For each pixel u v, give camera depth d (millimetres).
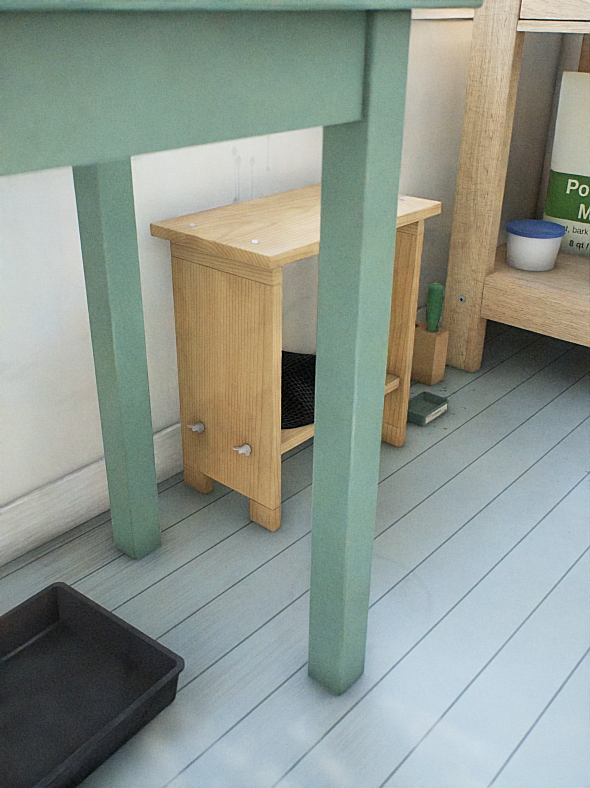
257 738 856
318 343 738
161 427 1279
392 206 679
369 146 629
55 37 409
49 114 419
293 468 1349
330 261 694
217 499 1263
